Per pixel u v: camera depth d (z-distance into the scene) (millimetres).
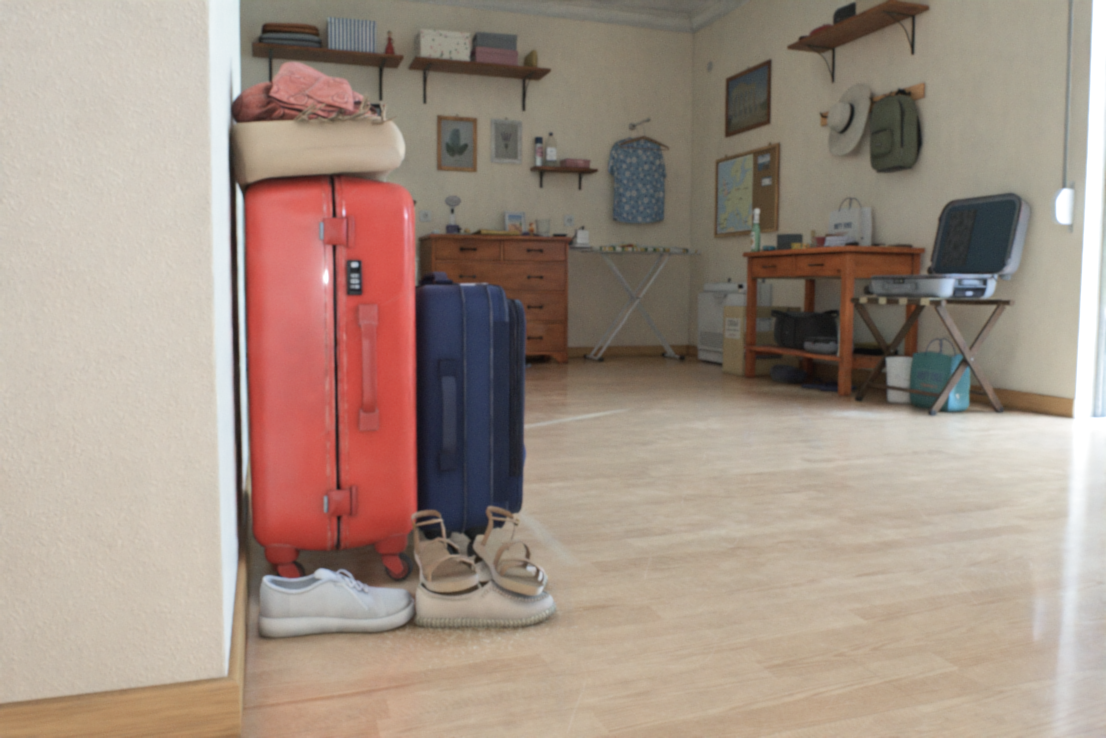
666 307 7080
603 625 1420
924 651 1317
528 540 1897
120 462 977
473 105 6431
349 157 1505
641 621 1438
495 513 1712
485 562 1556
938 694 1175
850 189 5156
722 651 1319
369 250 1524
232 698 1024
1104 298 3707
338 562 1735
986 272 4001
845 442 3127
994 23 4096
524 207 6621
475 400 1678
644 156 6778
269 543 1528
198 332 994
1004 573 1681
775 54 5873
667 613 1474
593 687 1198
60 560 964
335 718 1104
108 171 951
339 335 1513
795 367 5222
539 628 1406
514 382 1722
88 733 974
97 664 985
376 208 1525
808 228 5565
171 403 990
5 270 925
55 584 964
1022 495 2323
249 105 1595
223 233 1233
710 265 6801
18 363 936
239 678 1049
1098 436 3267
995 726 1086
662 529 1990
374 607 1386
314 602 1371
